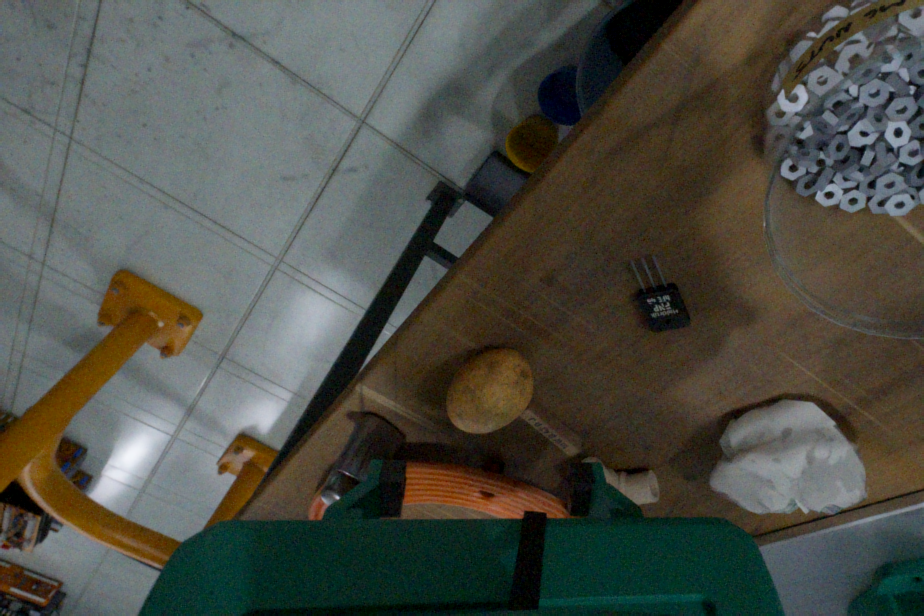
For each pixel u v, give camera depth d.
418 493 0.437
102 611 3.356
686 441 0.391
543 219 0.297
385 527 0.214
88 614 3.419
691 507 0.437
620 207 0.287
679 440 0.391
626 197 0.283
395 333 0.389
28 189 1.479
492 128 1.216
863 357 0.326
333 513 0.228
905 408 0.346
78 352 1.872
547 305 0.332
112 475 2.346
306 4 1.109
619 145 0.267
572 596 0.197
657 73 0.245
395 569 0.198
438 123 1.225
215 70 1.215
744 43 0.234
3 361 1.956
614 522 0.232
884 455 0.374
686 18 0.232
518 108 1.182
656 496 0.404
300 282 1.559
